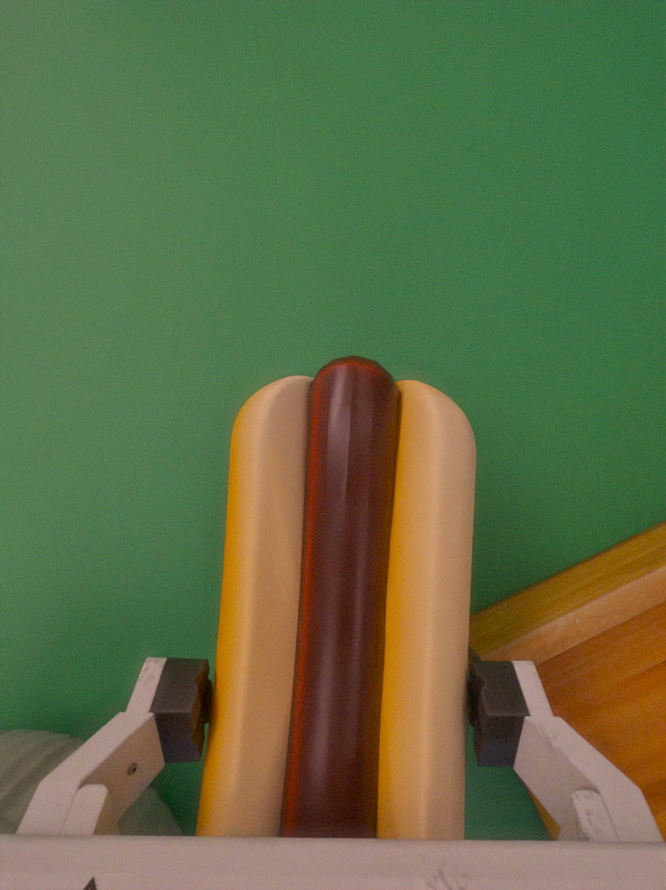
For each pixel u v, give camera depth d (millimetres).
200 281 250
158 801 202
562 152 257
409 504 138
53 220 251
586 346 251
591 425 249
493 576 243
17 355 246
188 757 136
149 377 247
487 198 255
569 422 249
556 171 257
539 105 259
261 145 255
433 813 126
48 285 249
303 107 256
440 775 129
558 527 245
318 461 139
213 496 243
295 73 258
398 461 144
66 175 252
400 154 256
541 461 247
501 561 244
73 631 238
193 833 234
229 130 255
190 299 249
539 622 196
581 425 249
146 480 243
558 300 252
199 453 245
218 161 254
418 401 139
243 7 259
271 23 259
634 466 248
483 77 259
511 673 138
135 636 239
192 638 239
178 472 244
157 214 252
